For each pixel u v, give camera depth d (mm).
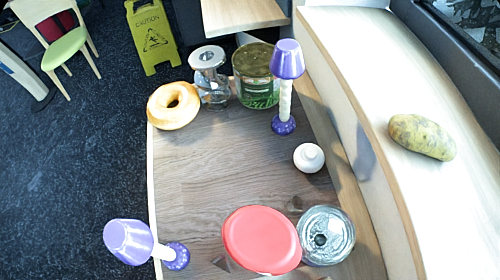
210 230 348
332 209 306
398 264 270
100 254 1105
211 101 422
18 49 2461
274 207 361
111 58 1904
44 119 1635
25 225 1169
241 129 428
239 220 202
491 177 221
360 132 335
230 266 322
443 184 224
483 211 202
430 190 223
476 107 262
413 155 245
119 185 1303
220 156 405
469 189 217
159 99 429
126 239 182
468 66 257
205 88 399
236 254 187
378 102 281
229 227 198
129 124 1509
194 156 407
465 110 275
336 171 384
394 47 338
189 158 406
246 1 542
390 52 331
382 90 291
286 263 185
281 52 281
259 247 190
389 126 247
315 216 303
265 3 532
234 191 375
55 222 1185
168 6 2284
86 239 1143
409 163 240
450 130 259
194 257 330
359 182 370
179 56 1802
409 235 215
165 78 1690
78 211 1226
